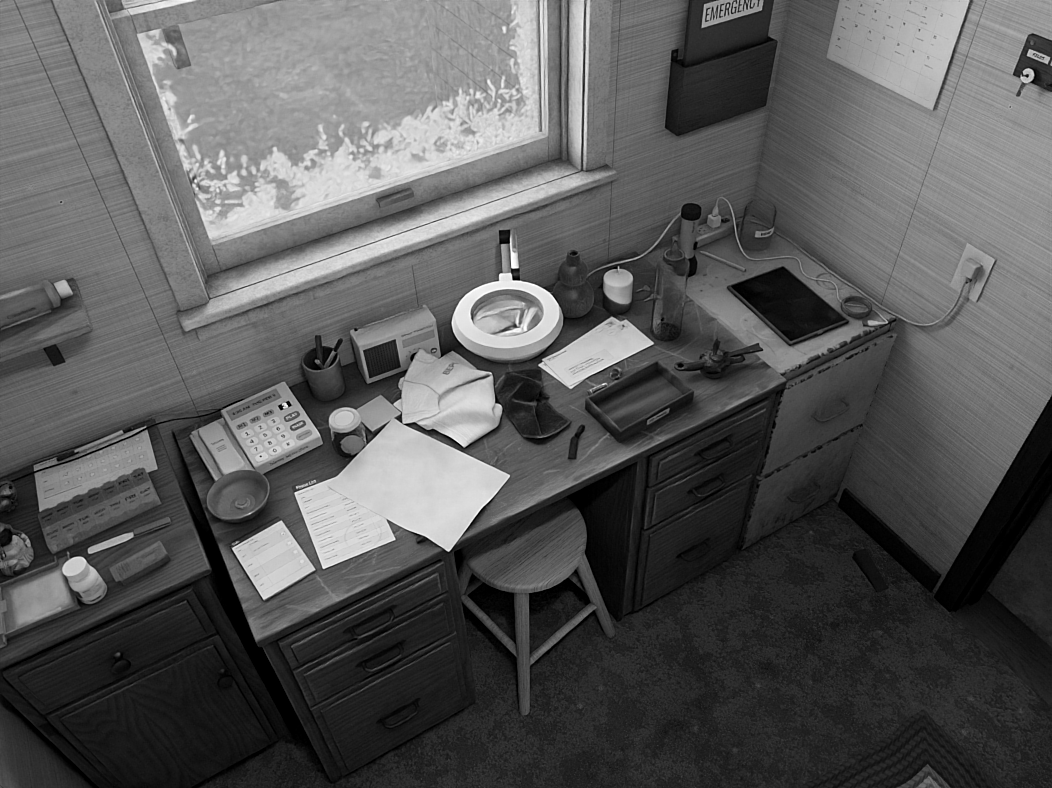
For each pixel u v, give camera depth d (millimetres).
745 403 1816
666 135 2024
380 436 1766
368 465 1715
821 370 1947
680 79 1883
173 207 1499
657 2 1776
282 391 1803
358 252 1754
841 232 2096
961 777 1957
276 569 1542
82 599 1426
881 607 2278
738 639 2225
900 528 2324
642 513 1921
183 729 1735
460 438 1741
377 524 1612
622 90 1872
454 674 1887
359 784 1995
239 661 1726
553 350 1942
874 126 1887
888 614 2263
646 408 1796
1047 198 1602
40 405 1616
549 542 1923
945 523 2166
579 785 1978
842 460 2331
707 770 1993
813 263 2172
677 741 2043
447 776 2002
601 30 1730
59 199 1404
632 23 1776
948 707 2081
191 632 1562
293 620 1475
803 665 2169
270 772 2021
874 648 2196
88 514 1576
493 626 2061
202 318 1624
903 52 1743
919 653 2183
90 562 1501
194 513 1990
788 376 1921
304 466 1720
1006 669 2145
